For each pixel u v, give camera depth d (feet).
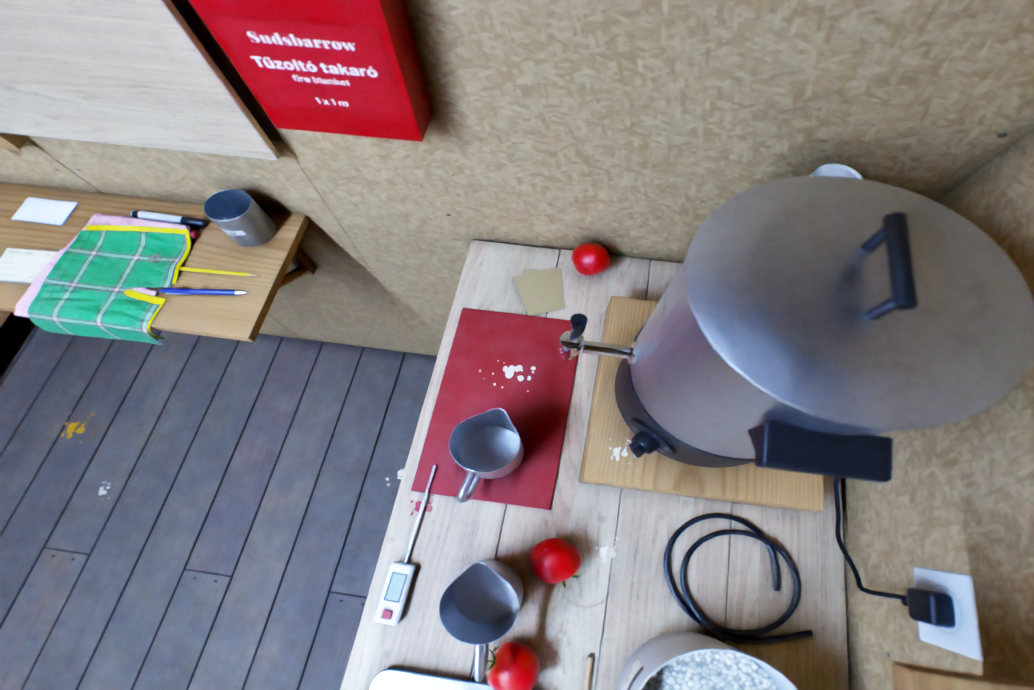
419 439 2.583
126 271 2.882
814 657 2.195
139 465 5.370
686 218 2.580
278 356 5.870
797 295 1.202
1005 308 1.206
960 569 1.728
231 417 5.579
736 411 1.372
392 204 2.832
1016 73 1.574
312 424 5.550
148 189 3.024
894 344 1.152
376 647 2.214
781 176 2.179
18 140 2.609
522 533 2.402
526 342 2.782
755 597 2.290
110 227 2.957
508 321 2.832
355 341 5.703
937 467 1.914
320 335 5.661
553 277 2.952
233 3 1.524
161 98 2.092
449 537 2.396
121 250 2.940
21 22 1.803
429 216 2.904
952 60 1.562
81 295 2.820
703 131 1.994
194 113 2.155
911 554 1.961
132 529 5.114
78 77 2.037
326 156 2.483
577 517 2.431
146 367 5.818
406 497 2.469
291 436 5.496
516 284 2.919
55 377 5.768
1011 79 1.595
